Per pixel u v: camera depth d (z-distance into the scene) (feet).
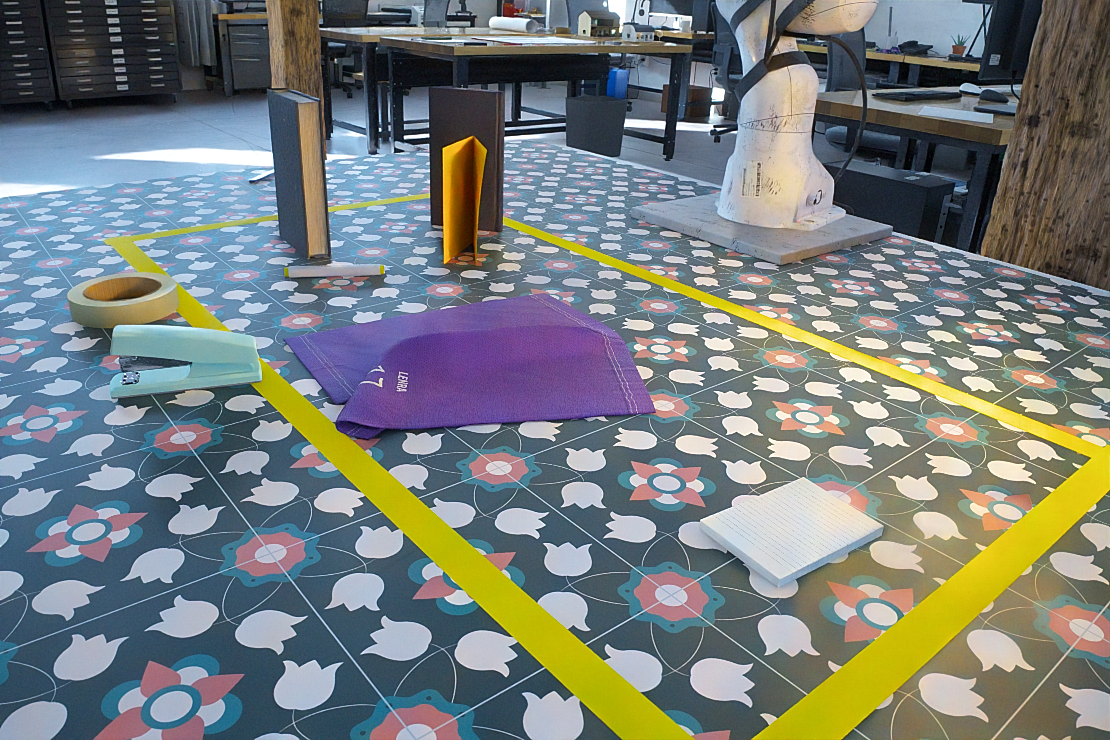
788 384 2.552
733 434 2.247
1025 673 1.464
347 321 2.870
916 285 3.515
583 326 2.746
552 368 2.569
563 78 18.551
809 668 1.465
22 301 2.925
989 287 3.541
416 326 2.835
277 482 1.941
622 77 27.296
